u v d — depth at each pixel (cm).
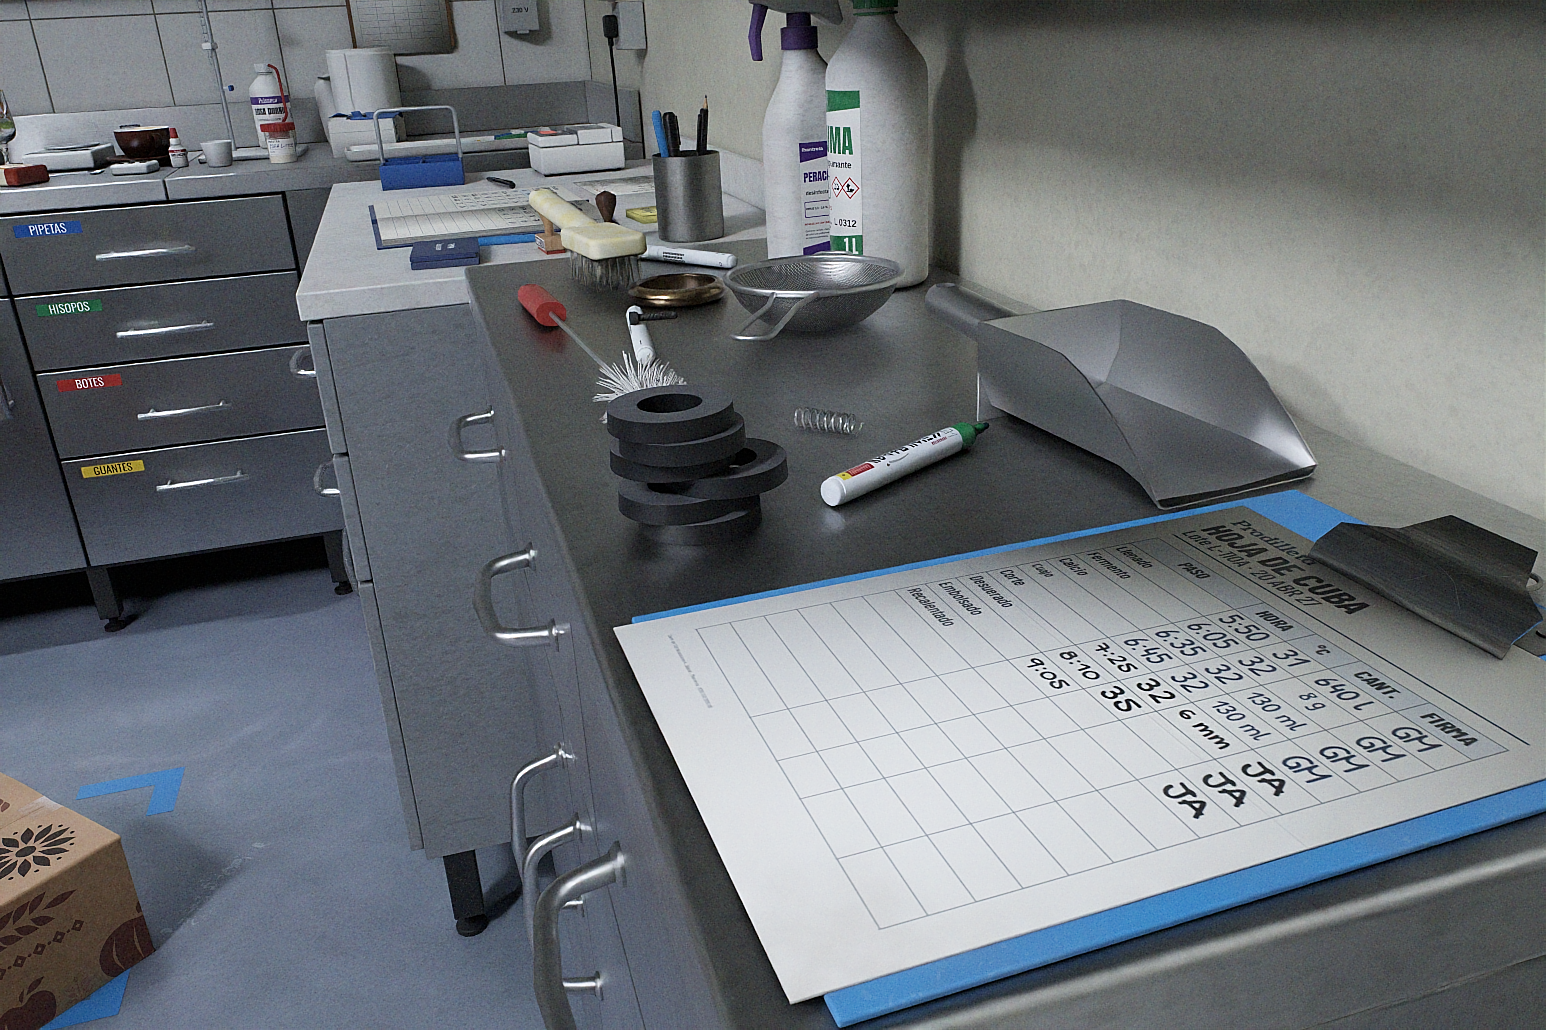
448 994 153.0
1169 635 45.1
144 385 234.2
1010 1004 29.5
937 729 39.9
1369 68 61.1
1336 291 65.7
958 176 108.5
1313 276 67.2
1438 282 59.0
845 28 129.4
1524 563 45.0
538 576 84.7
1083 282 90.7
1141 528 54.3
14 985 147.1
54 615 261.3
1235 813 35.1
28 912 147.1
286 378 241.4
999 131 99.8
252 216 229.3
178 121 272.5
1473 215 56.5
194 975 158.2
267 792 196.0
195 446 240.9
